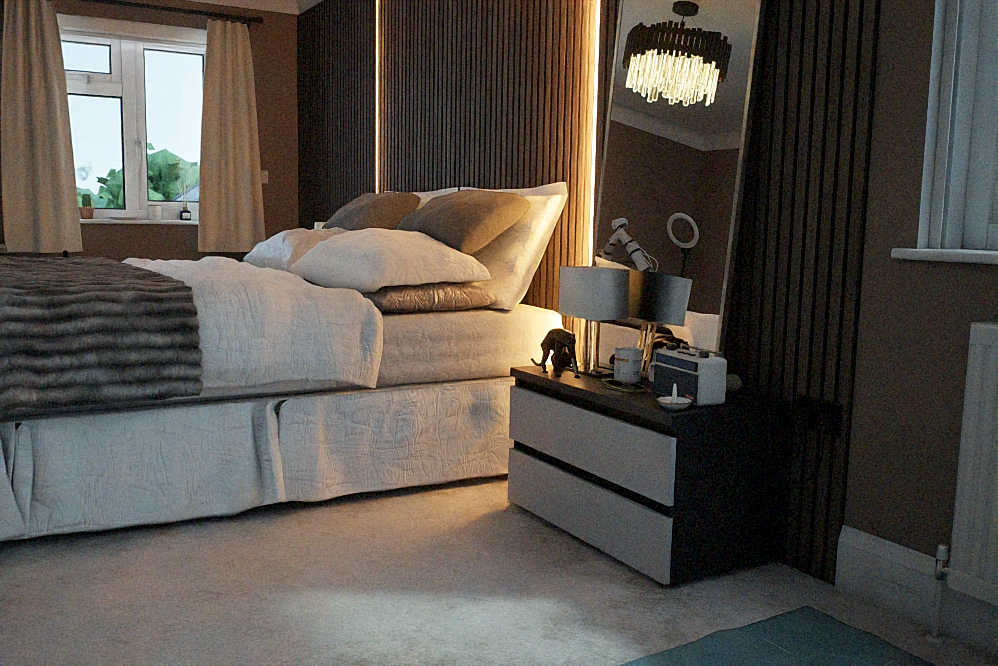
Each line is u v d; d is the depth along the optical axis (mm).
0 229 5291
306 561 2476
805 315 2406
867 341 2263
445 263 3144
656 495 2314
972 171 2181
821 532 2394
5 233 5168
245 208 5879
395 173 4715
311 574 2387
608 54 3093
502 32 3702
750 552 2449
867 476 2282
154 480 2650
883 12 2174
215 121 5724
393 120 4703
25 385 2311
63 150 5315
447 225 3301
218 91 5705
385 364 3008
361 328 2868
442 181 4243
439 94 4226
